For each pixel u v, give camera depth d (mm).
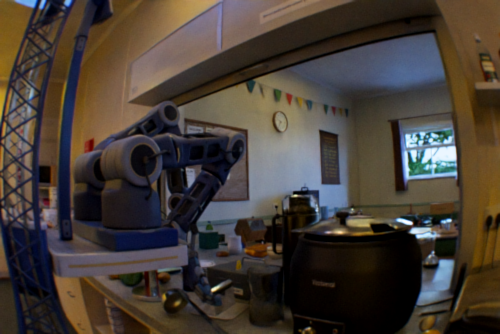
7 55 2367
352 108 6437
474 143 731
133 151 655
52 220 2846
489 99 640
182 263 691
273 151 4414
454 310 396
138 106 2203
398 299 545
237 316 838
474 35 618
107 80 2747
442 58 844
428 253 1904
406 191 5670
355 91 6023
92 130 2940
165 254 660
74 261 501
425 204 5358
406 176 5615
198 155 872
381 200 6028
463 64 783
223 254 1779
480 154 757
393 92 5888
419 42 3624
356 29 1031
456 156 4834
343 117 6077
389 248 573
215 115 3694
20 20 1850
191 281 787
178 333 704
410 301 560
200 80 1524
